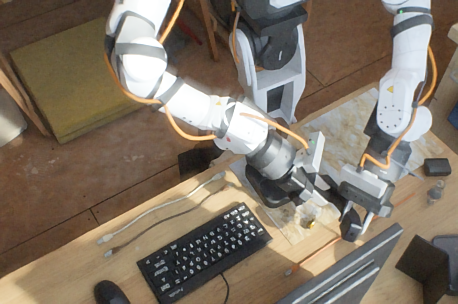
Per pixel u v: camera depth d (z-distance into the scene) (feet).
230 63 8.809
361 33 9.294
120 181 7.417
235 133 3.382
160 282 3.890
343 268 2.813
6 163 7.563
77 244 4.133
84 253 4.090
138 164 7.590
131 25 3.026
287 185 3.718
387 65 8.841
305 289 2.741
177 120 8.077
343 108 4.985
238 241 4.093
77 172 7.493
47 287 3.926
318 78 8.641
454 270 3.943
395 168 3.535
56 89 7.963
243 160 4.617
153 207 4.337
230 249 4.068
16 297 3.878
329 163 4.613
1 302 3.854
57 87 7.987
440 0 9.861
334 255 4.114
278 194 4.318
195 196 4.405
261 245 4.094
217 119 3.348
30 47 8.482
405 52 3.450
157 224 4.247
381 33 9.302
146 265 3.967
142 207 4.336
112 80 8.089
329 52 9.001
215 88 8.475
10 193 7.274
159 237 4.180
